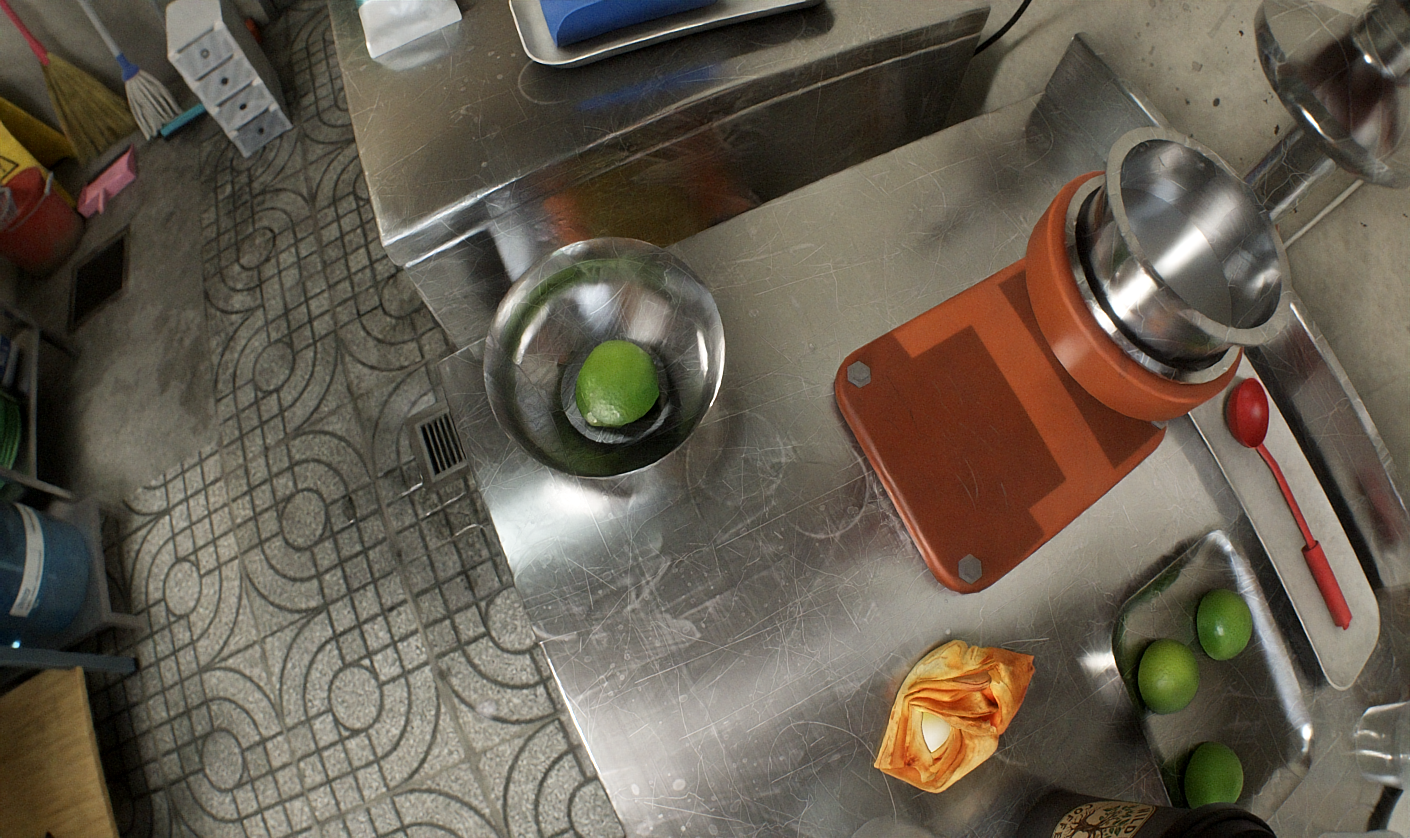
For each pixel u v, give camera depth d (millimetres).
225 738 1060
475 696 1117
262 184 1565
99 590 1024
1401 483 305
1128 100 428
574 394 404
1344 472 347
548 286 389
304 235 1493
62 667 879
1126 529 371
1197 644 339
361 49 450
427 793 1048
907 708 325
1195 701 326
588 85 424
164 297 1440
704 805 321
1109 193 196
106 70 1565
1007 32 555
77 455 1275
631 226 507
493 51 440
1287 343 370
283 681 1110
